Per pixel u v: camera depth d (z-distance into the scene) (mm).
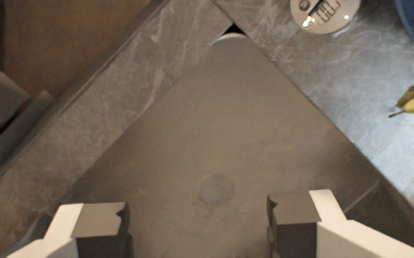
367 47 639
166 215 920
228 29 650
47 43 1465
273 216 114
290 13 617
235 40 818
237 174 902
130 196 901
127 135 861
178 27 612
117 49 828
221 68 833
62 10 1436
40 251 100
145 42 615
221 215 929
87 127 647
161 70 629
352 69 648
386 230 832
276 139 885
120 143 865
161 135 865
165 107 849
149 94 639
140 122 854
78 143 654
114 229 108
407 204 812
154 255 948
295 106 866
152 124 857
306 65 641
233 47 822
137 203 907
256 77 843
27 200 676
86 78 945
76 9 1438
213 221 932
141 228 926
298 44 631
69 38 1465
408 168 704
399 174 707
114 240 107
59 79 1504
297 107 867
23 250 101
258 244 957
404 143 690
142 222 921
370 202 914
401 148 693
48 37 1459
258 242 955
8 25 1439
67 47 1473
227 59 828
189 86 839
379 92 662
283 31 624
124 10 1449
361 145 686
